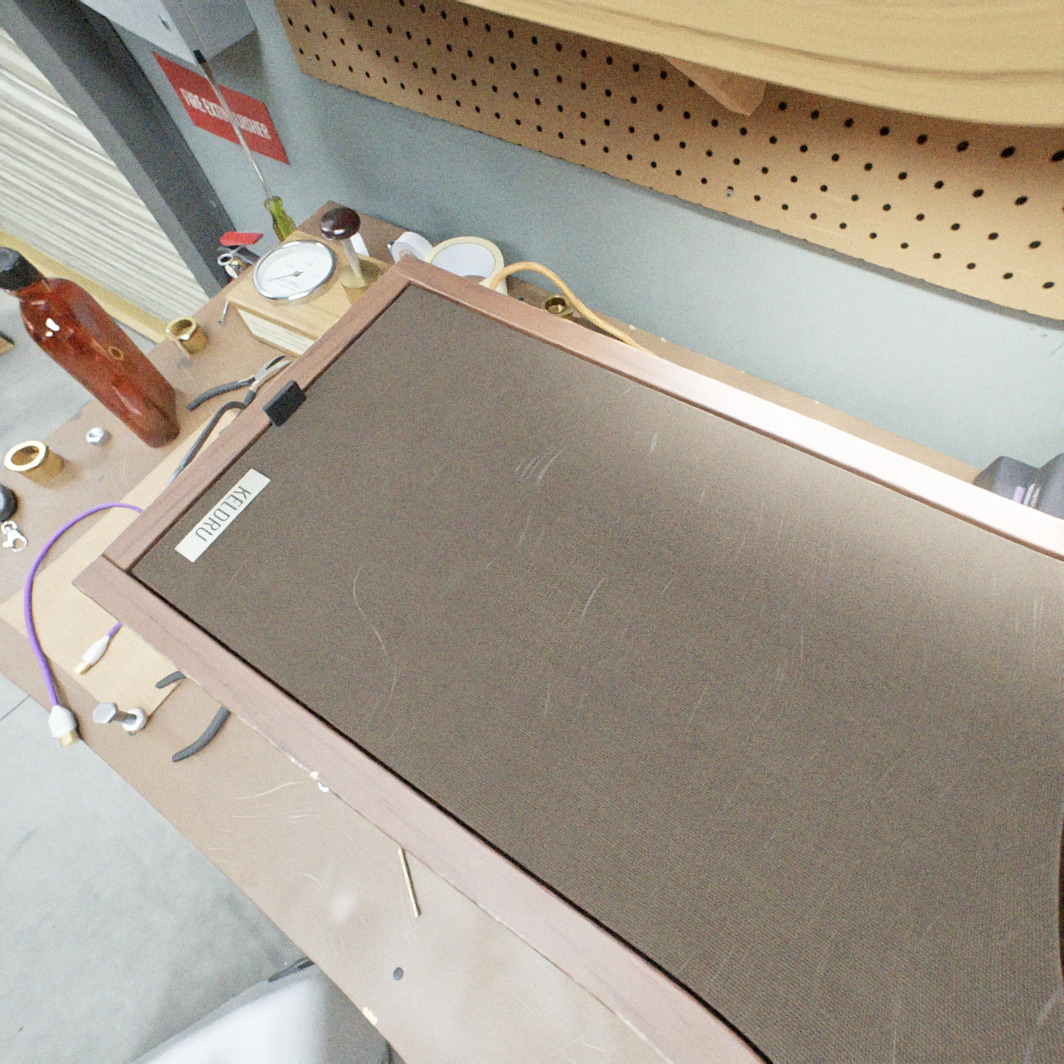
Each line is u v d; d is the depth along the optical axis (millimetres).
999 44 190
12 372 1949
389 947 448
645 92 515
